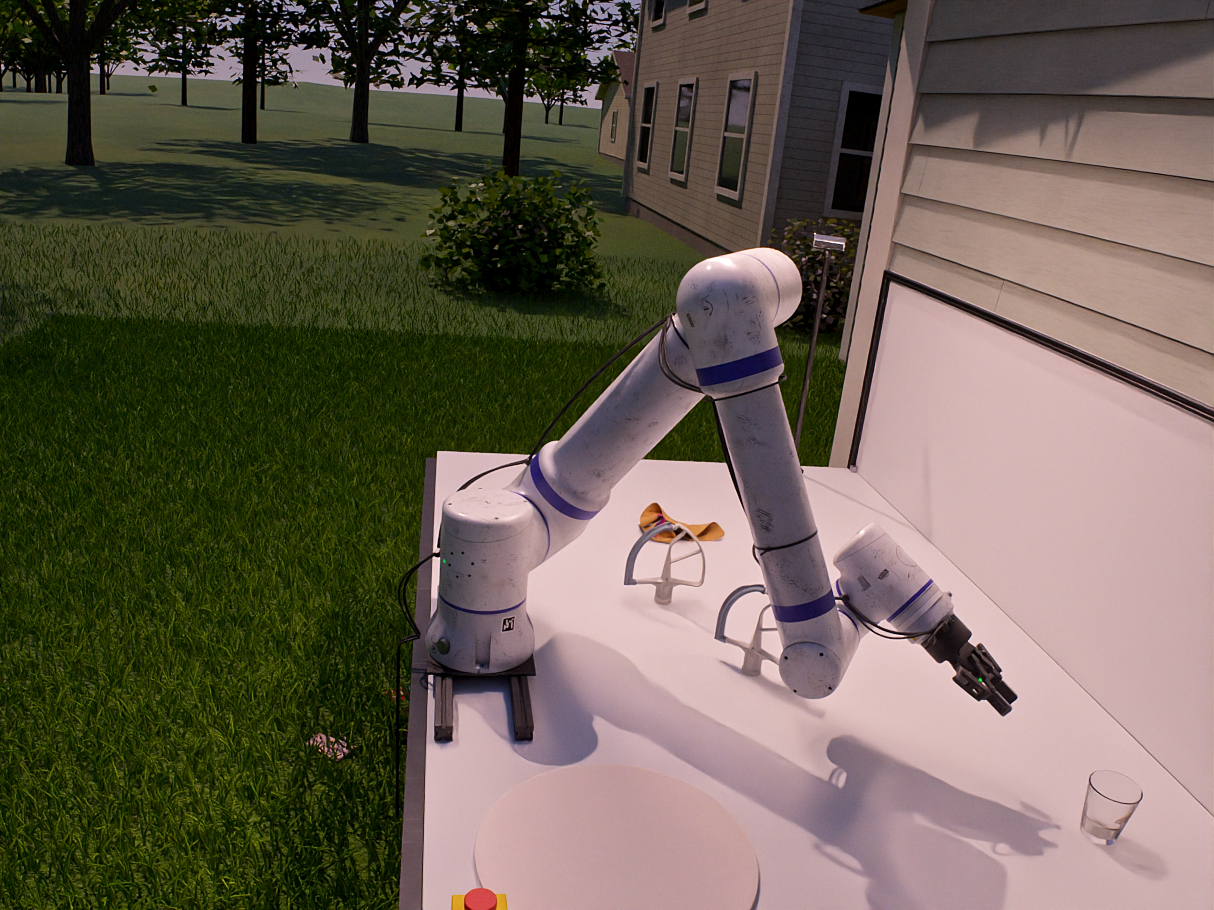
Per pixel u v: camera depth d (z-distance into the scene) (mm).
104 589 3221
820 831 1406
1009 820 1460
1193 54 1704
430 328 7534
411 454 4933
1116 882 1334
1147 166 1832
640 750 1557
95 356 6054
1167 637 1639
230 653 3017
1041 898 1297
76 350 6048
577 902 1217
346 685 2916
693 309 1360
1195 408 1578
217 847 2173
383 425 5235
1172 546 1640
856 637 1522
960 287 2570
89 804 2301
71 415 4964
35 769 2377
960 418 2391
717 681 1778
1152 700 1665
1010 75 2326
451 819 1355
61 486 4016
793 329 9158
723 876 1287
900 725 1692
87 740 2477
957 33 2578
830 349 8352
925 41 2761
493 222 9033
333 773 2517
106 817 2237
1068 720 1748
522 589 1675
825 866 1335
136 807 2319
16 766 2298
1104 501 1833
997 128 2390
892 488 2747
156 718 2623
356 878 2171
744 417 1387
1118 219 1927
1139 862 1378
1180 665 1602
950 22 2623
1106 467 1831
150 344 6295
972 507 2319
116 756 2490
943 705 1766
